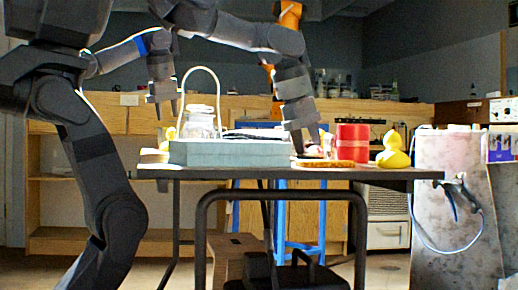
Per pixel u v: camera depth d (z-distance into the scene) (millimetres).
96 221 1409
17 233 3744
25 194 3524
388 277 3317
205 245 1194
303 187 3865
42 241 3593
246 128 3738
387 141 1257
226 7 6071
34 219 3764
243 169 1086
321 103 3900
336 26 7186
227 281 1638
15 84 1316
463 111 3667
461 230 1612
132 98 3646
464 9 4801
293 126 1406
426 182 1698
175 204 2128
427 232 1691
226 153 1139
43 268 3217
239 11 6099
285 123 1416
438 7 5268
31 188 3665
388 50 6434
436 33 5314
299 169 1117
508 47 4162
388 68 6377
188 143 1108
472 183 1593
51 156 3987
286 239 3846
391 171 1144
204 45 6862
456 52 4905
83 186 1430
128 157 4099
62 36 1337
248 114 3803
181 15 1291
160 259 3663
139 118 3647
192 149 1111
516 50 4060
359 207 1258
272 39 1356
